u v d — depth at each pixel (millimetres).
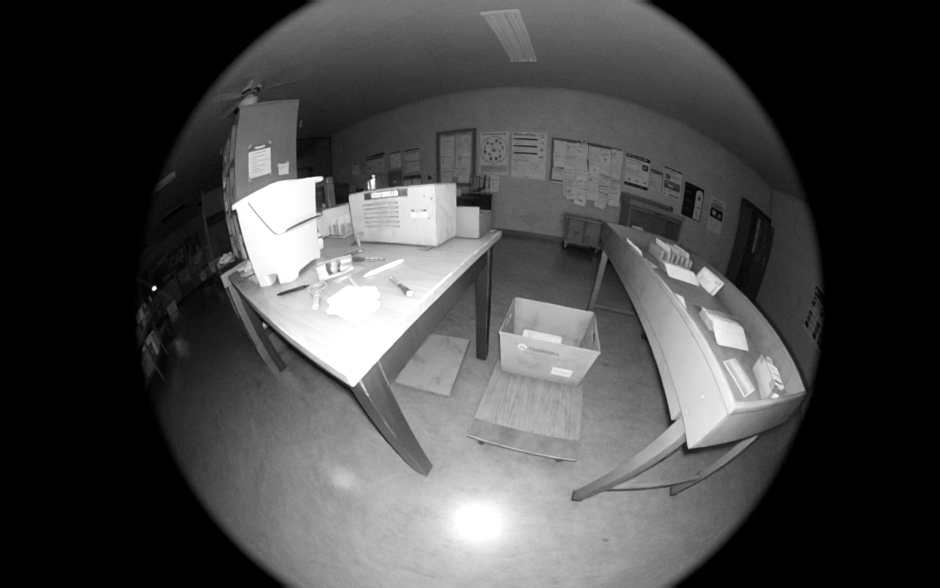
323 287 497
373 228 820
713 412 171
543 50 1263
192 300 1880
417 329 546
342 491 586
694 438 191
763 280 1708
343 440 825
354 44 776
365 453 792
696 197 2282
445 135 3442
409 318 432
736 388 240
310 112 2117
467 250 752
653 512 413
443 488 698
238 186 615
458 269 625
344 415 955
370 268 623
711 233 2412
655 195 2704
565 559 355
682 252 939
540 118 2784
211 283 2628
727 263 2427
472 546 460
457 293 758
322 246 860
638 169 2614
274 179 883
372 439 867
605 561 280
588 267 2823
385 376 427
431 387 1169
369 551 356
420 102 3138
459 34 1030
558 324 1223
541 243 3697
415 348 551
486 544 469
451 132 3359
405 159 3953
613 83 1592
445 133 3400
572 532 471
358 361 307
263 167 748
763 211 1229
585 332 1179
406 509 587
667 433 296
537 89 2462
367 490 628
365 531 443
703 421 188
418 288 512
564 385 1047
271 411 823
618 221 3250
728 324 407
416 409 1056
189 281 2156
